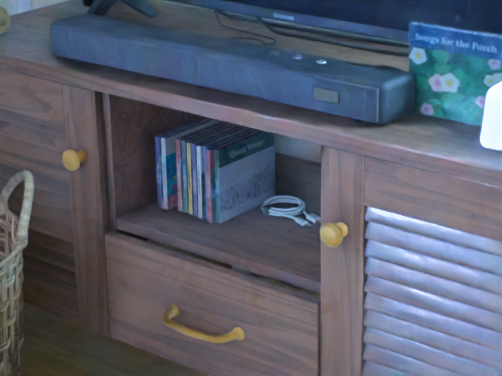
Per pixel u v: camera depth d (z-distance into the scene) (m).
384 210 1.723
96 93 2.003
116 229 2.090
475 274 1.659
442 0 1.823
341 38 2.161
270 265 1.906
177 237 2.009
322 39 2.136
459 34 1.699
